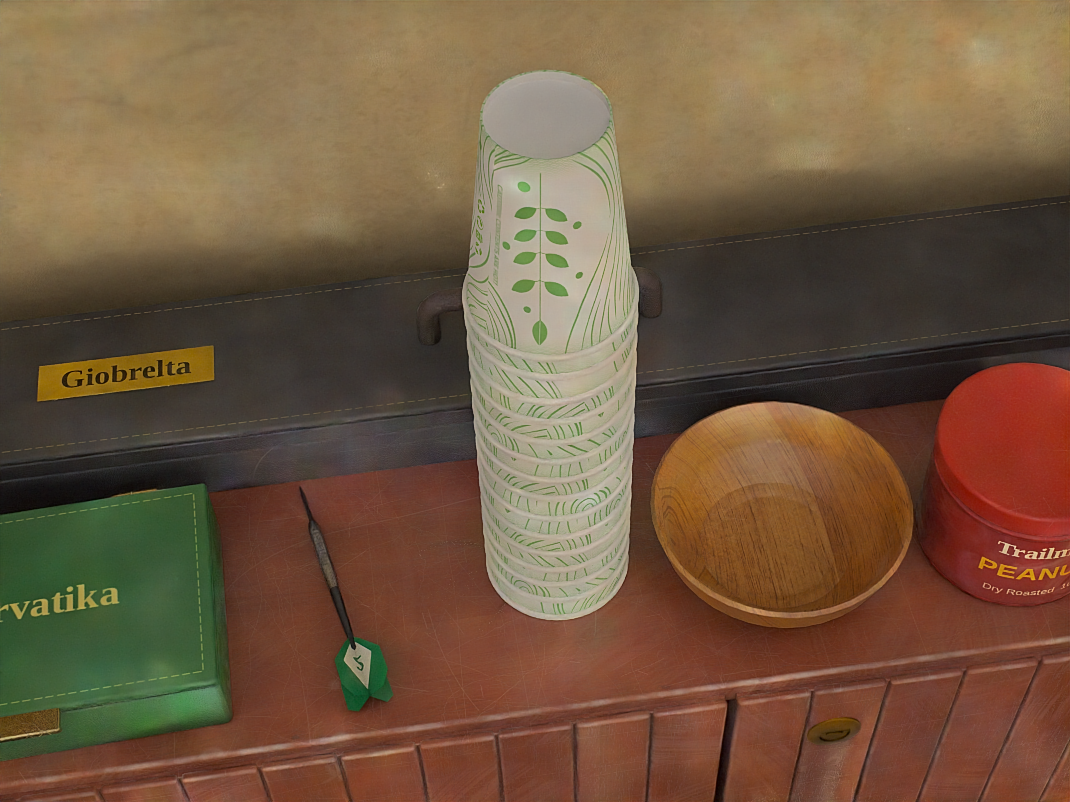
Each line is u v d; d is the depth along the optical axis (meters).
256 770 0.858
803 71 0.990
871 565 0.886
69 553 0.877
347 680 0.853
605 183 0.664
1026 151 1.072
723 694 0.877
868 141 1.045
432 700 0.870
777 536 0.917
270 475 0.949
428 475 0.959
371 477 0.959
